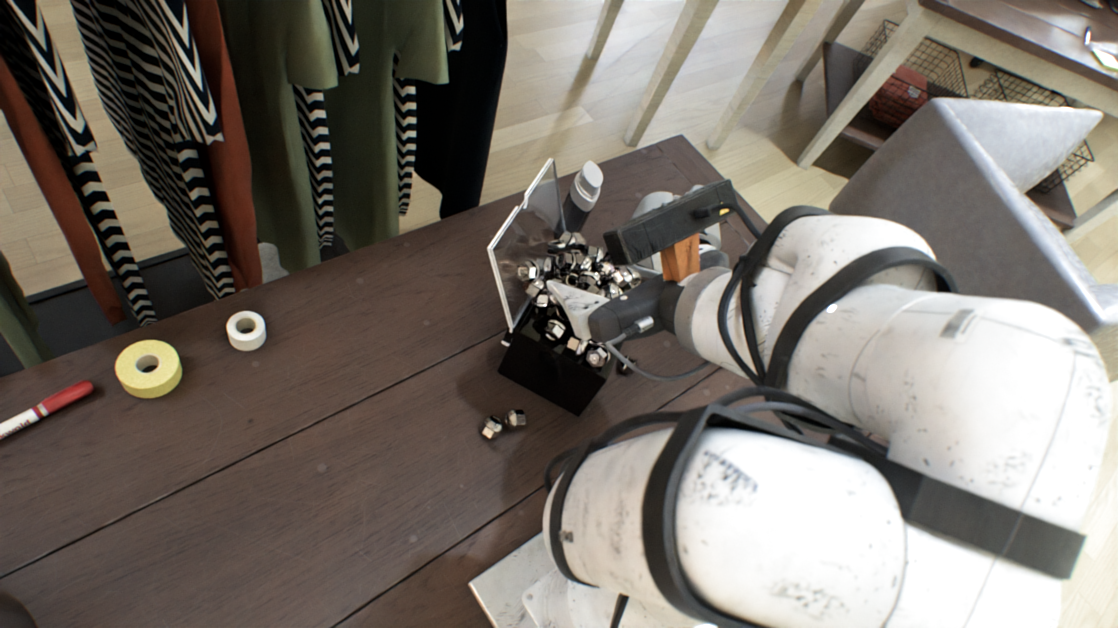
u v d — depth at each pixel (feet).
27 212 5.251
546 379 2.519
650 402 2.758
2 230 5.115
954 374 0.873
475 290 2.815
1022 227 4.888
